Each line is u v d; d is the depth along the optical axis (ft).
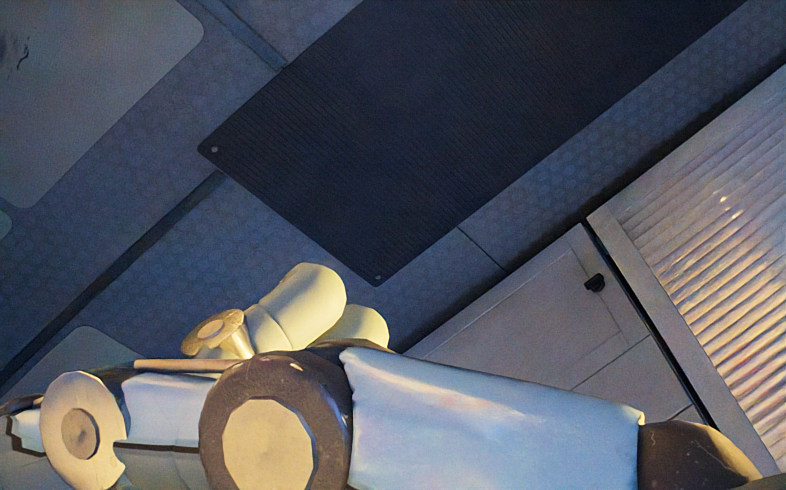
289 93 4.873
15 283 5.220
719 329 4.778
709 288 4.948
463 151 5.446
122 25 4.349
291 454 0.329
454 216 5.773
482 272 6.189
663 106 5.623
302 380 0.329
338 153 5.218
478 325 5.930
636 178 5.981
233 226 5.382
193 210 5.227
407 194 5.550
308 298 0.607
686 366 4.762
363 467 0.308
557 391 0.322
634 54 5.282
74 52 4.368
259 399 0.335
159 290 5.557
